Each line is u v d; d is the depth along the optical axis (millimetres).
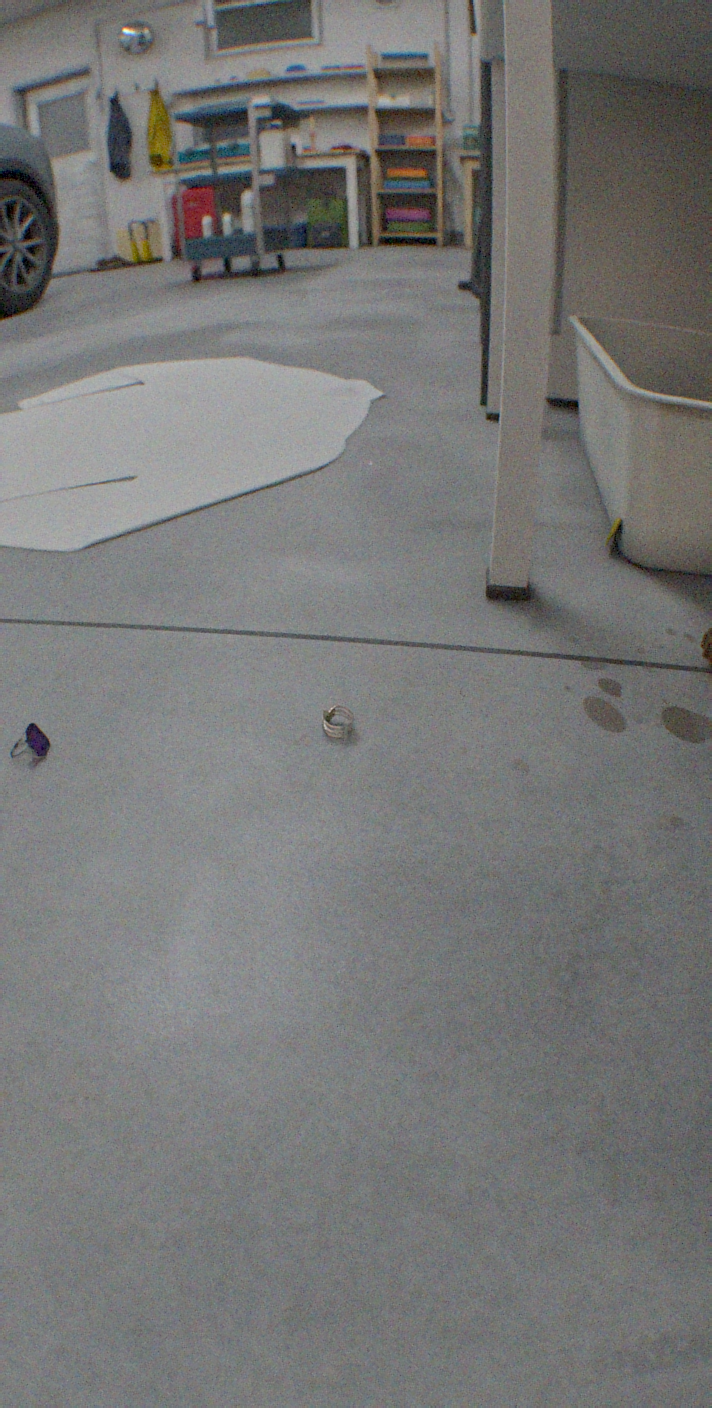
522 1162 243
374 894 356
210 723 464
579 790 405
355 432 911
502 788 410
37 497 796
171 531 693
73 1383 167
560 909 342
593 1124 253
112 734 459
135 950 332
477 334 1498
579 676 488
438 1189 237
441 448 853
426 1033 295
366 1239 222
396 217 4535
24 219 2650
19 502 797
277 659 516
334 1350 186
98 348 1625
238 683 496
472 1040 290
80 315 2320
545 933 332
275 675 501
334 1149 254
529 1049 284
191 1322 193
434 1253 216
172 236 5104
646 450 527
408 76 3968
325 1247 220
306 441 885
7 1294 193
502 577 559
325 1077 280
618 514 618
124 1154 250
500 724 453
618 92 670
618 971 311
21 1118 258
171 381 1215
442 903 350
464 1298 200
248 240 2719
